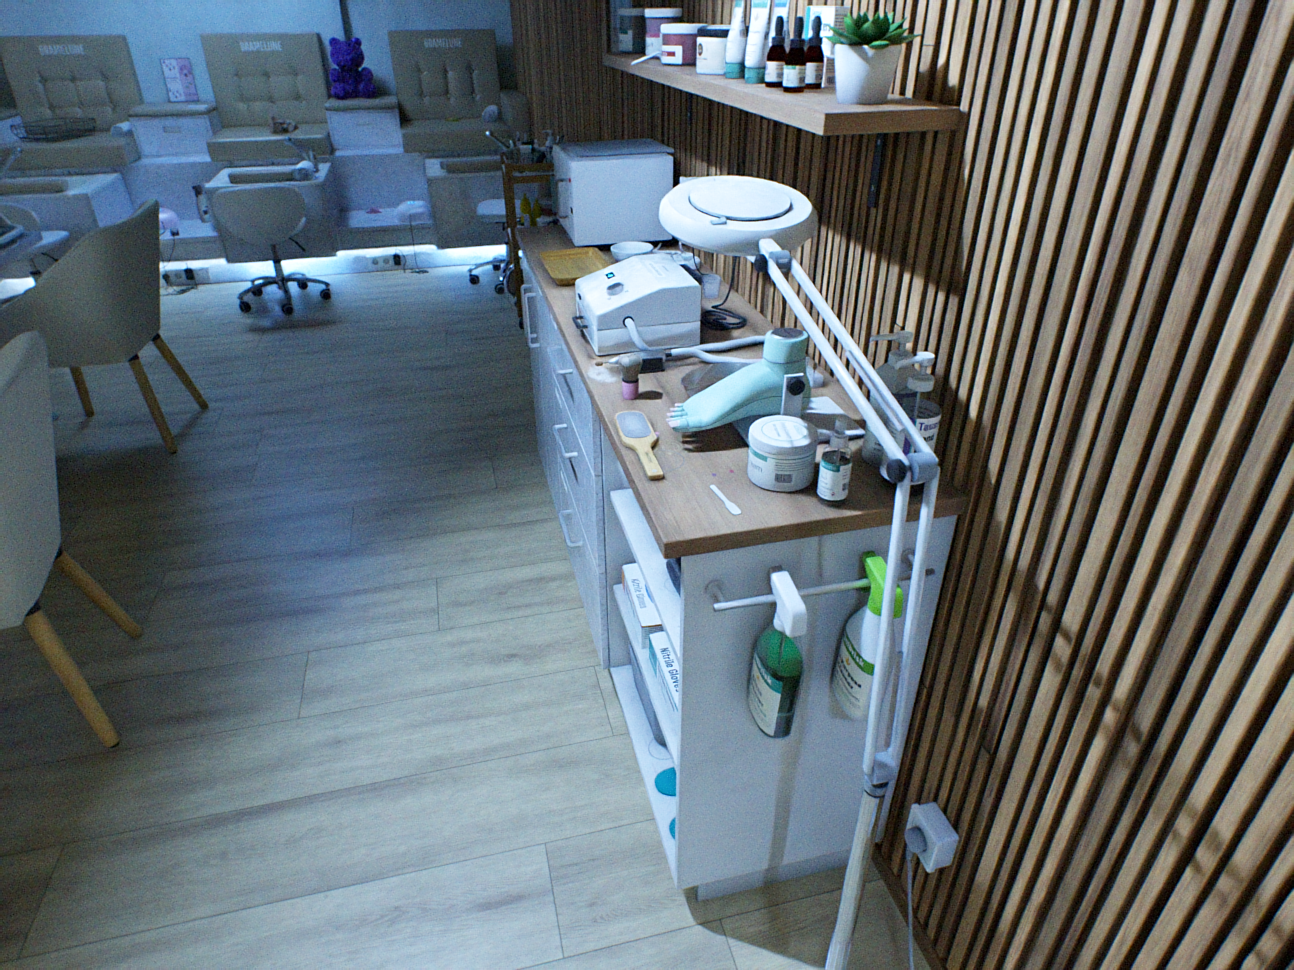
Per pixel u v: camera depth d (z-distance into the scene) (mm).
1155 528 877
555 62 4257
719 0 1903
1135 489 912
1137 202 848
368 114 5466
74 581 2062
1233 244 748
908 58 1215
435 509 2845
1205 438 812
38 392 1784
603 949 1525
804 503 1176
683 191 1089
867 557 1177
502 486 2977
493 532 2720
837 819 1541
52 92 5261
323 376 3859
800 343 1283
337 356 4074
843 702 1272
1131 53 830
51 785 1852
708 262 2244
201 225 5206
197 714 2034
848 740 1427
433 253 5377
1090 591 984
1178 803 908
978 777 1268
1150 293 841
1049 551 1048
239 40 5378
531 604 2395
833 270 1519
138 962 1509
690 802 1407
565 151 2372
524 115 5452
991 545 1162
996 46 1029
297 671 2162
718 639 1227
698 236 1010
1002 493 1122
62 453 3216
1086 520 978
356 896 1618
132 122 5170
